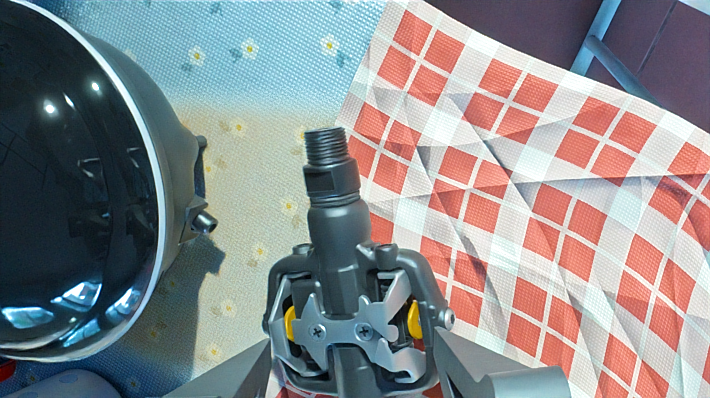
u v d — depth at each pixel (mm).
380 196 311
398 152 305
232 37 317
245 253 335
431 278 293
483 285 307
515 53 285
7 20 274
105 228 273
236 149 326
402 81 299
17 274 268
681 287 285
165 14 324
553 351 304
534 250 298
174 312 351
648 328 292
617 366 298
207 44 321
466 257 306
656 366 294
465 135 297
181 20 322
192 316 348
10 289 270
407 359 289
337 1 302
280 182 324
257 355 252
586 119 283
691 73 1143
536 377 221
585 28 1173
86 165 268
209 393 221
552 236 295
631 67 1165
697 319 286
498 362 249
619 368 298
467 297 309
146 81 302
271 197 326
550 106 285
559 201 292
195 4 319
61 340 291
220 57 320
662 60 1151
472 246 305
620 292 292
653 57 1154
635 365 296
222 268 339
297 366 307
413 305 294
